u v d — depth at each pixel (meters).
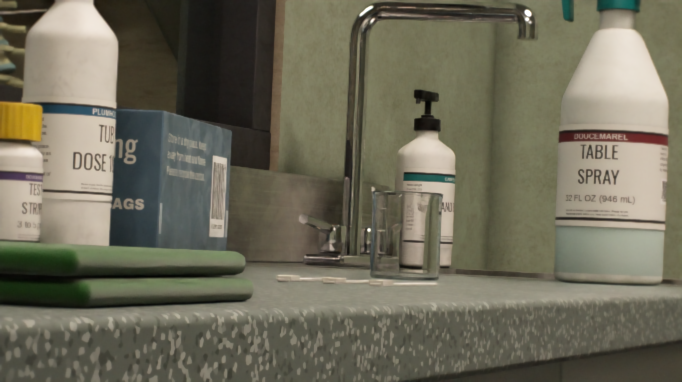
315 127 2.069
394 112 2.301
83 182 1.240
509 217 2.663
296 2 2.010
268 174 1.912
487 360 0.762
